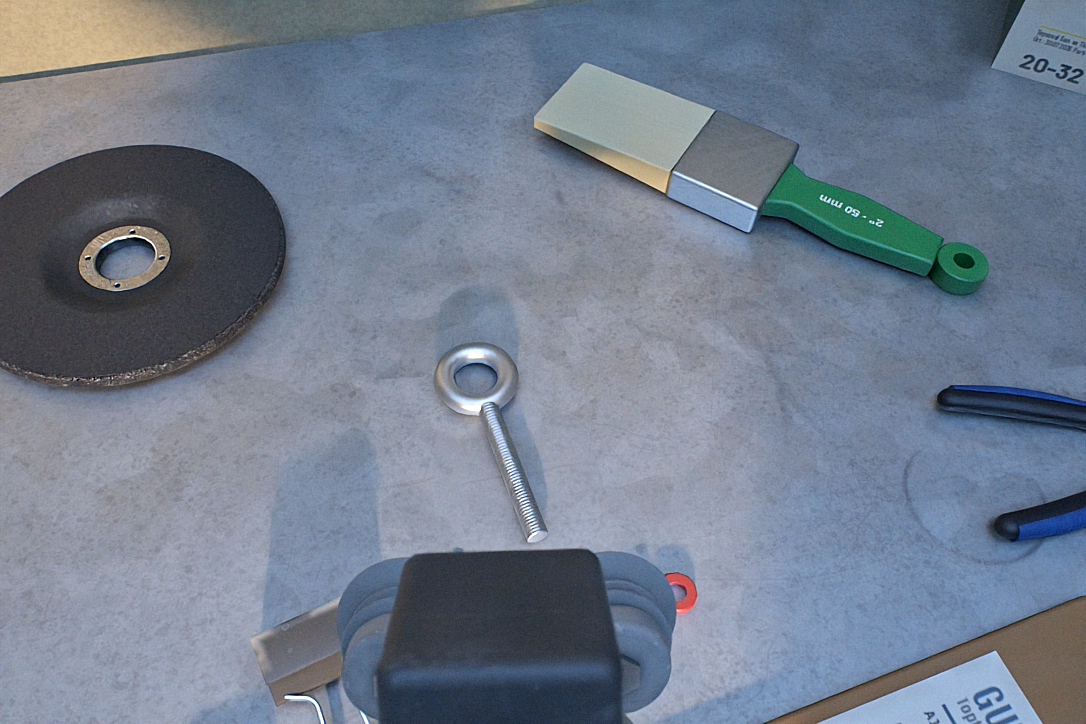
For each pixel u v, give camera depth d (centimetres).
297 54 46.0
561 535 31.8
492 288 37.9
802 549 32.0
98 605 29.5
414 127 43.3
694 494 33.0
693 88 46.1
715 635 30.0
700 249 39.8
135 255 37.9
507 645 12.1
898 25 50.2
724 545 31.9
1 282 35.5
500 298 37.7
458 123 43.7
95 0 42.5
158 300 35.4
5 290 35.3
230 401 34.1
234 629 29.3
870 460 34.2
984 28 50.5
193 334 34.6
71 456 32.5
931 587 31.4
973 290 39.0
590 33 48.3
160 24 44.4
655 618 20.8
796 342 37.2
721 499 32.9
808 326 37.7
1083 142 45.4
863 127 45.1
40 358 33.6
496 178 41.7
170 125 42.5
